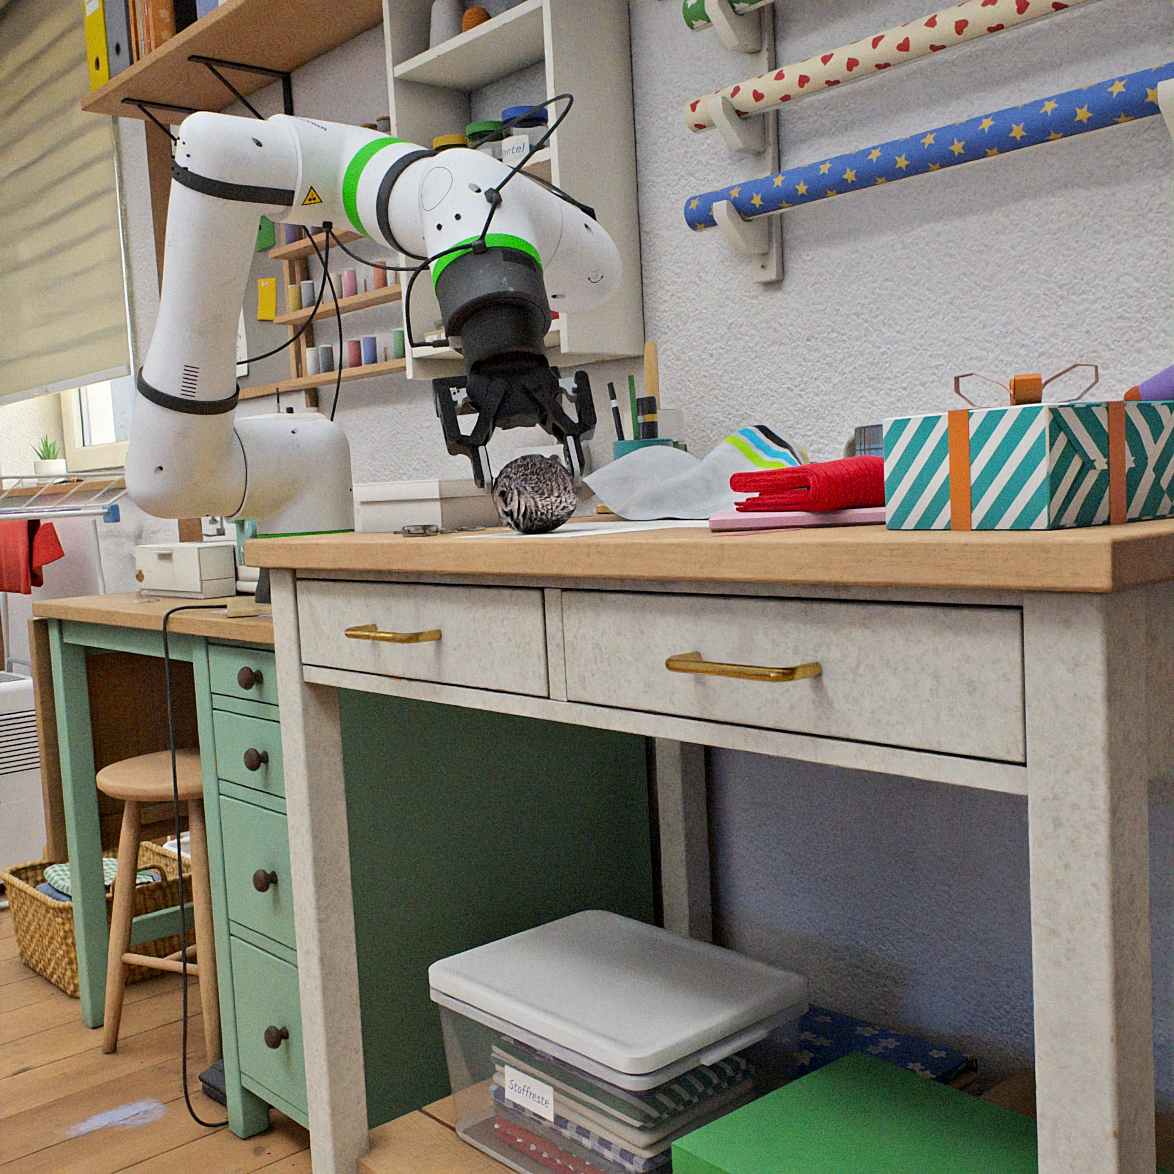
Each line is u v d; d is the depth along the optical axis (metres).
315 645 1.368
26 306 3.655
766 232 1.658
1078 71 1.359
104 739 2.327
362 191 1.518
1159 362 1.325
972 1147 1.131
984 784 0.783
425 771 1.650
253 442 1.714
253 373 2.730
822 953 1.734
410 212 1.466
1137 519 0.813
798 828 1.744
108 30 2.587
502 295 1.153
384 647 1.268
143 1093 2.009
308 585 1.367
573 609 1.050
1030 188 1.410
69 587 3.678
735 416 1.756
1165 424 0.824
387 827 1.615
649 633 0.986
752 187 1.595
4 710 3.070
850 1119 1.189
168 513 1.683
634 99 1.841
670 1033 1.280
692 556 0.911
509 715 1.738
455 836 1.685
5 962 2.628
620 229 1.830
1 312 3.811
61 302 3.460
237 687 1.725
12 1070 2.119
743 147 1.625
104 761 2.328
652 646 0.985
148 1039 2.210
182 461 1.638
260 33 2.300
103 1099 1.997
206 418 1.622
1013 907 1.511
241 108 2.680
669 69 1.786
